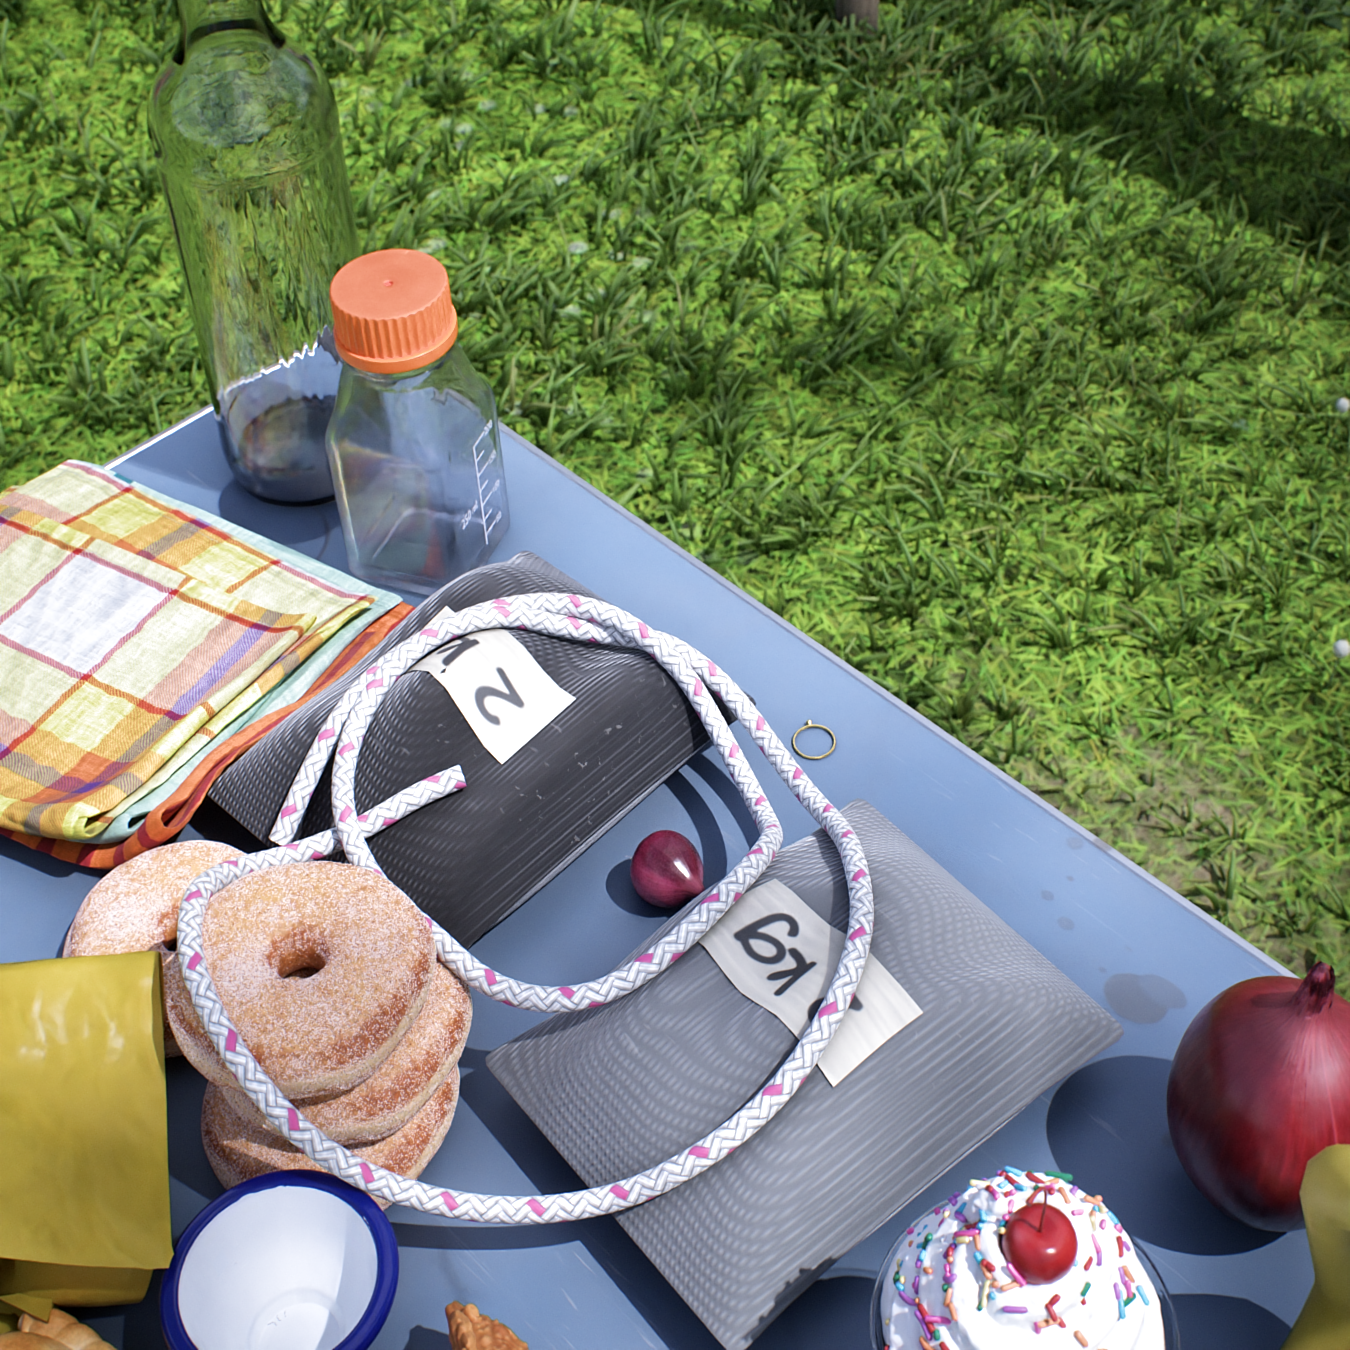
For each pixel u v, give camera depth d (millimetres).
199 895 733
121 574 975
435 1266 730
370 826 800
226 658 931
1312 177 2345
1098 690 1794
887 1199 707
